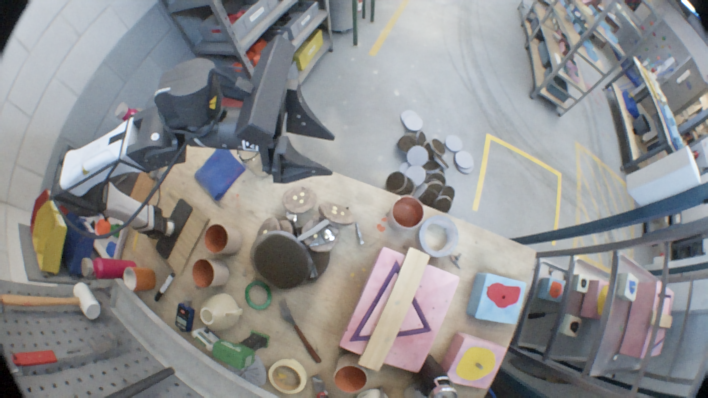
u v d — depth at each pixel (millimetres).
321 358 513
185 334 512
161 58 789
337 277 566
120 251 555
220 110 220
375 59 1863
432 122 1695
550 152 1656
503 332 520
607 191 1572
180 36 824
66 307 214
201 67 174
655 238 254
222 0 924
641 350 233
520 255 574
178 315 503
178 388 313
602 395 212
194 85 166
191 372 372
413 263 478
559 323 556
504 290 493
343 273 568
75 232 378
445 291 474
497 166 1610
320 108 1723
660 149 946
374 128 1676
